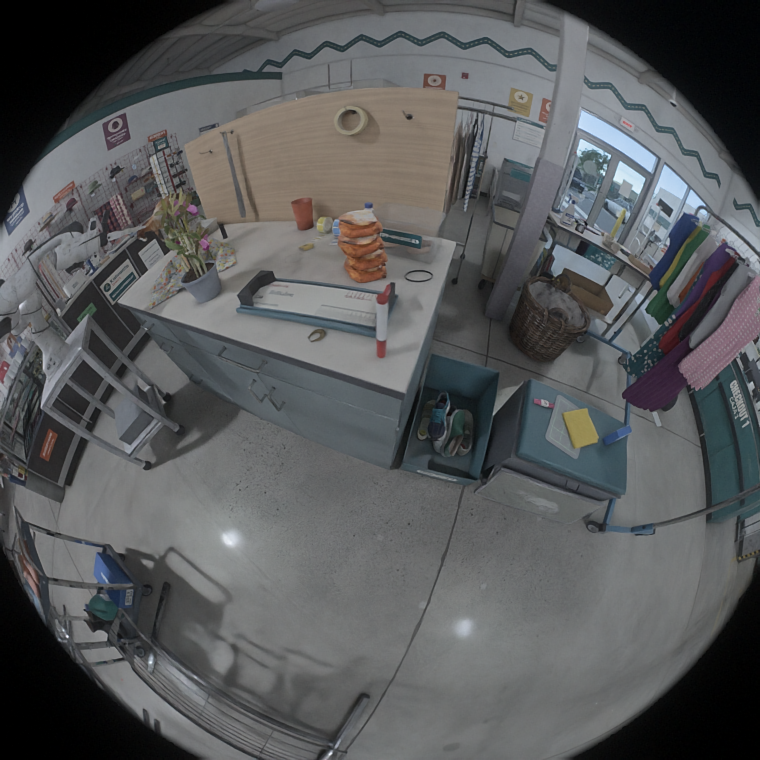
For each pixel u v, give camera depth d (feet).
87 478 2.920
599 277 8.102
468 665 2.014
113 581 1.434
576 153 6.667
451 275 6.739
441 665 2.061
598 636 1.762
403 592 2.810
